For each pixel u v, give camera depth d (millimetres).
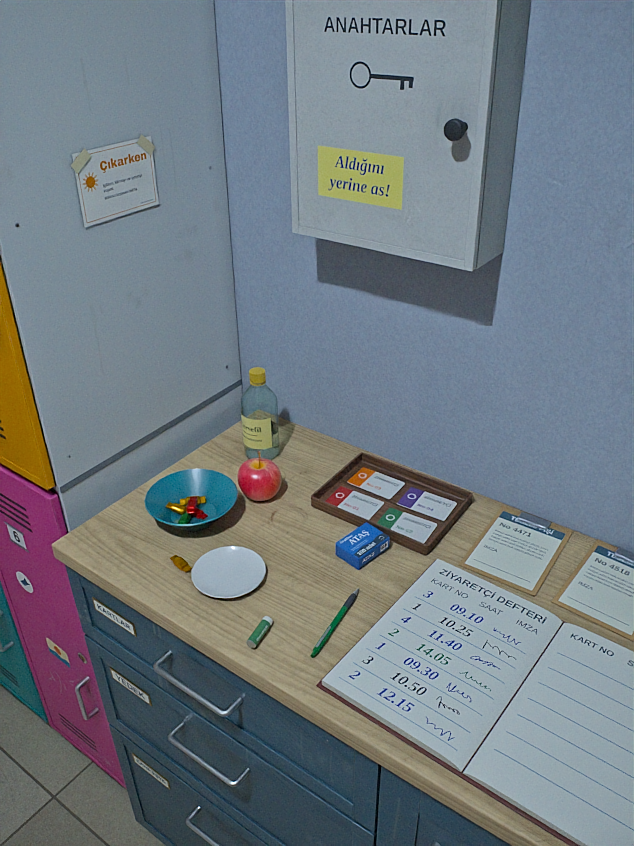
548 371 1074
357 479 1281
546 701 880
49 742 1860
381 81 926
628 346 984
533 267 1017
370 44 912
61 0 932
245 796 1167
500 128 903
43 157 985
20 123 943
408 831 902
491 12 807
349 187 1025
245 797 1169
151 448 1340
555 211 964
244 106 1193
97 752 1648
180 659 1083
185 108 1157
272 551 1136
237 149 1241
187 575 1094
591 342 1014
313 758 973
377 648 954
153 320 1246
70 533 1179
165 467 1387
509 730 849
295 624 1009
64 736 1745
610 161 895
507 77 876
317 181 1053
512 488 1206
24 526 1311
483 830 804
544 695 888
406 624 988
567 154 922
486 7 809
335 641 982
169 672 1128
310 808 1046
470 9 821
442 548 1134
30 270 1024
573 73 875
